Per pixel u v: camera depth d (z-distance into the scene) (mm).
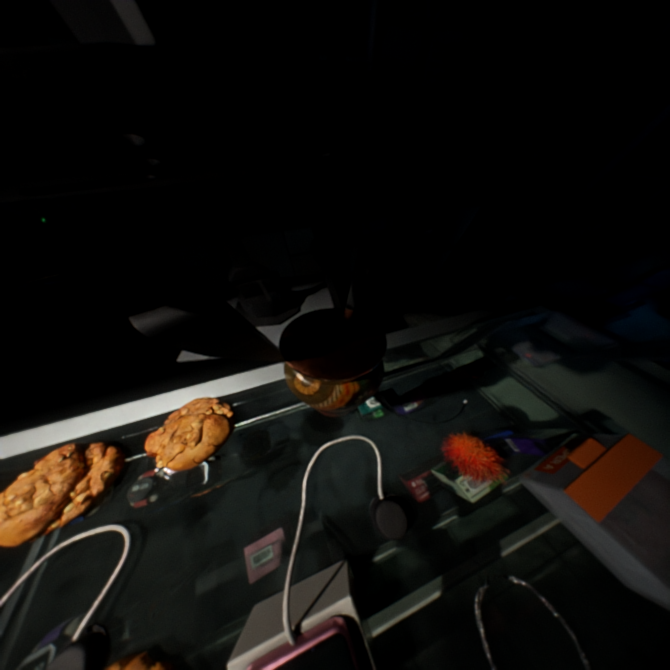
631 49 1074
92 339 1248
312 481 522
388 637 591
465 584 658
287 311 563
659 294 458
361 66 726
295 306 579
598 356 393
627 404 381
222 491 511
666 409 339
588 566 679
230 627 363
